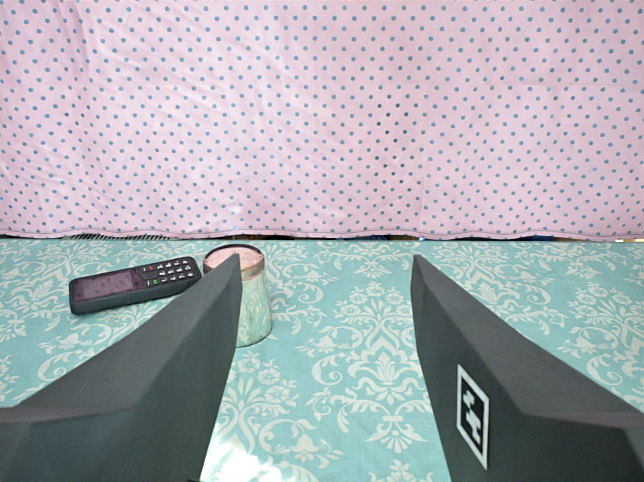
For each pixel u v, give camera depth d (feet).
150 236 3.748
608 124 2.076
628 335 1.713
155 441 0.265
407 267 2.099
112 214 2.283
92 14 1.910
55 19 1.959
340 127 2.101
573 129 2.107
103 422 0.214
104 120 2.090
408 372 1.570
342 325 1.772
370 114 2.085
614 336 1.710
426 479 1.245
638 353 1.634
